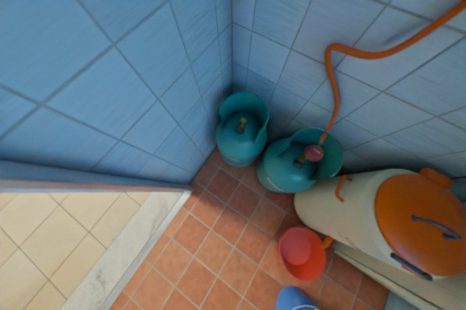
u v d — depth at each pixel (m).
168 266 0.907
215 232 0.963
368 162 0.654
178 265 0.908
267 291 0.869
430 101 0.355
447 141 0.405
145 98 0.353
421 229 0.410
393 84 0.369
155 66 0.330
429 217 0.418
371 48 0.337
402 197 0.436
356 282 0.882
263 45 0.482
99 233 0.961
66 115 0.241
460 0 0.231
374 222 0.438
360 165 0.702
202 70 0.483
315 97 0.532
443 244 0.399
